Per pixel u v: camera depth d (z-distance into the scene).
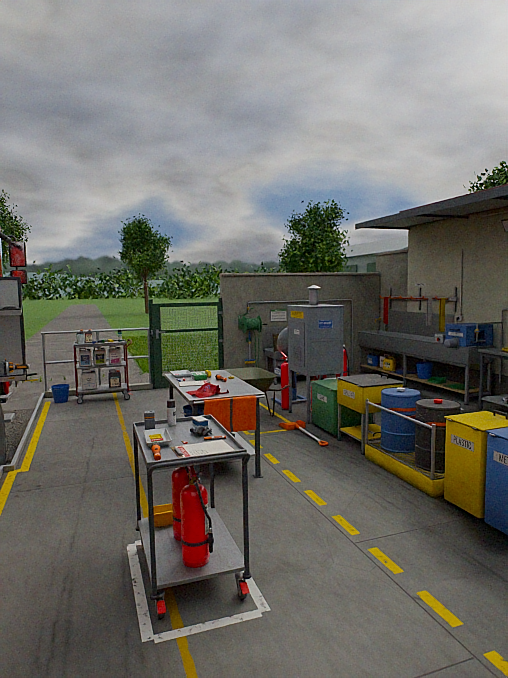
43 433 5.937
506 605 2.585
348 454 5.009
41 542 3.334
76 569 3.002
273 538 3.345
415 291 8.824
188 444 2.771
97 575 2.936
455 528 3.431
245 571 2.666
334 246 34.623
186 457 2.497
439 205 6.541
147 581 2.868
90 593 2.759
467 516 3.606
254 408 4.252
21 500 4.019
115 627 2.474
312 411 6.058
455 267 7.834
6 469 4.666
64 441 5.605
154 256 45.462
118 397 7.898
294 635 2.397
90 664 2.226
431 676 2.121
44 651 2.310
